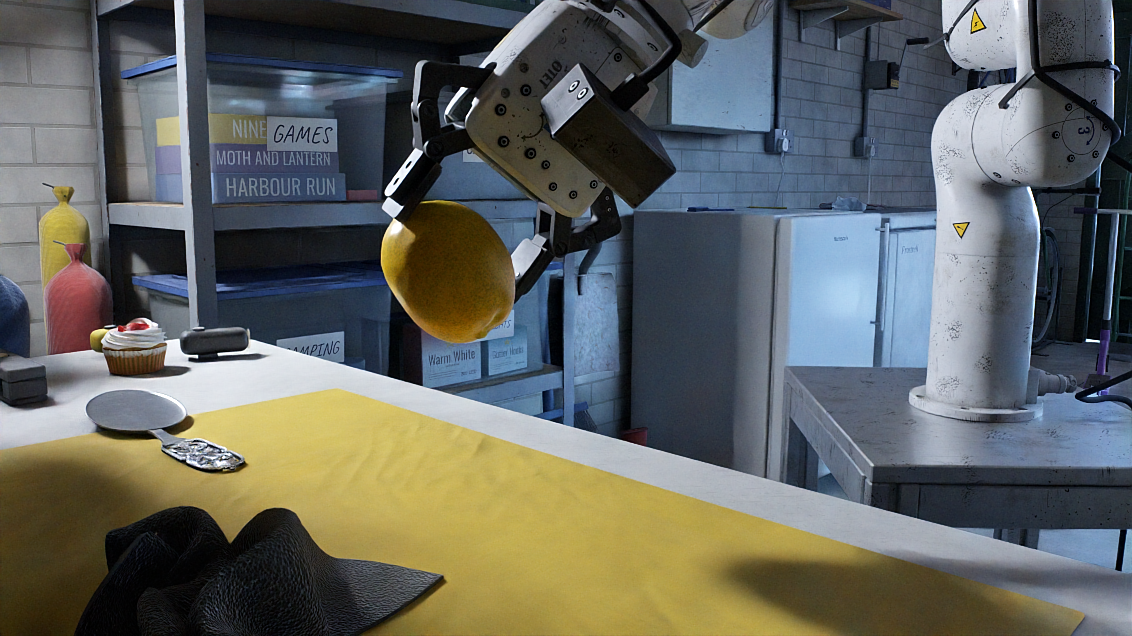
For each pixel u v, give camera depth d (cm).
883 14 354.2
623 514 54.4
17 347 141.3
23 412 77.3
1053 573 45.7
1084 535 236.3
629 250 293.2
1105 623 40.3
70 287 151.0
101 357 101.9
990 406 83.5
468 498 57.1
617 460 65.2
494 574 46.0
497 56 52.1
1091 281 525.0
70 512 53.7
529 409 268.5
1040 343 511.3
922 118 444.3
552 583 45.0
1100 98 72.7
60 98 168.0
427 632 39.9
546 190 53.6
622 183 47.4
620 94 46.4
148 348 92.8
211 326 148.0
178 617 33.7
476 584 44.8
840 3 334.0
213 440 69.3
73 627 39.7
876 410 86.9
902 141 430.3
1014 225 81.3
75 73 169.4
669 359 280.6
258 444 68.4
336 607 41.5
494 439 70.1
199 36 140.9
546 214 57.4
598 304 279.0
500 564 47.2
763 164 344.4
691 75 272.8
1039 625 40.1
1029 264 82.0
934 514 70.8
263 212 152.8
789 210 288.0
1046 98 72.2
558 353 274.7
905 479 70.3
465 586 44.6
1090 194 469.7
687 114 273.4
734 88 289.6
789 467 106.2
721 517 53.9
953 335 84.5
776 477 257.3
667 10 51.4
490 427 73.8
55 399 82.0
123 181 178.4
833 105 378.4
